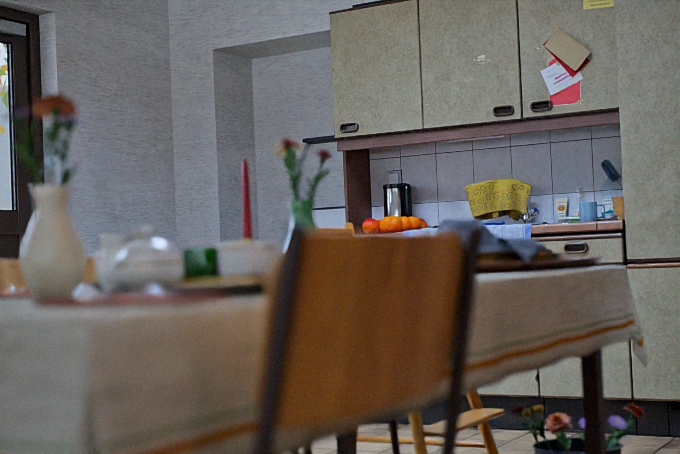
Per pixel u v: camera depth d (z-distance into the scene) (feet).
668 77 14.168
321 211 20.177
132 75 19.786
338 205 20.384
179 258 5.097
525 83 15.951
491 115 16.218
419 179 18.055
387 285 3.791
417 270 3.981
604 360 14.567
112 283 5.305
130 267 5.000
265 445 3.281
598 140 16.530
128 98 19.654
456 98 16.508
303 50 20.748
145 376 3.207
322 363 3.535
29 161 4.692
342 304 3.574
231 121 20.687
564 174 16.796
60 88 18.144
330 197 20.474
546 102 15.796
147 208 19.960
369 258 3.664
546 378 14.975
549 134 16.926
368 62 17.286
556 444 9.458
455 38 16.524
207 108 20.326
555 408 15.106
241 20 19.946
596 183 16.541
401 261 3.853
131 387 3.144
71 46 18.428
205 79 20.354
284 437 3.781
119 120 19.407
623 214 15.000
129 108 19.664
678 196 14.092
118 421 3.068
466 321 4.455
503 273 6.763
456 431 4.515
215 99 20.267
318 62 20.631
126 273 5.014
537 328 6.225
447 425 4.513
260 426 3.283
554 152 16.880
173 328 3.351
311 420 3.533
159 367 3.269
